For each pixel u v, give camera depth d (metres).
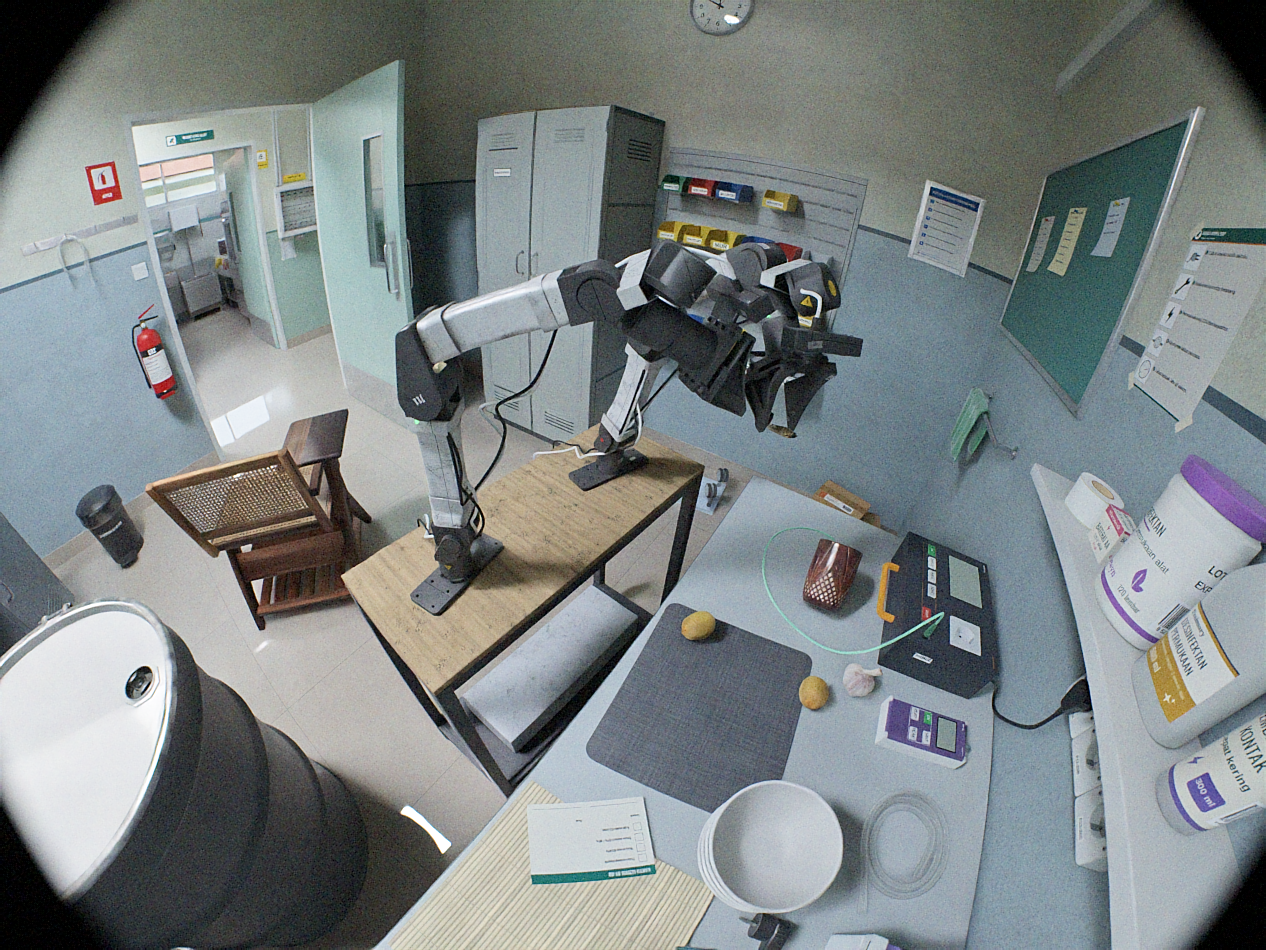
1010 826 0.377
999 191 1.153
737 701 0.605
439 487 0.613
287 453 1.004
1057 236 0.859
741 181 1.674
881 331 1.716
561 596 0.788
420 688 0.987
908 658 0.625
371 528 1.886
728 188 1.683
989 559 0.907
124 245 1.102
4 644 0.531
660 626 0.704
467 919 0.322
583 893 0.371
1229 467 0.242
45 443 1.010
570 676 1.216
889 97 1.180
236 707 0.627
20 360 0.810
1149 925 0.092
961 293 1.446
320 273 3.517
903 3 0.917
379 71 1.294
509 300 0.456
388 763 1.091
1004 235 1.229
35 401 0.922
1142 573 0.269
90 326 1.089
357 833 0.849
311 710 1.154
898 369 1.755
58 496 1.118
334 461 1.428
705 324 0.555
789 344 0.514
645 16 1.391
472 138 2.195
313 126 1.688
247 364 3.245
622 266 0.501
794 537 0.911
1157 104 0.352
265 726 0.740
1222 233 0.253
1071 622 0.485
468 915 0.326
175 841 0.304
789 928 0.323
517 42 1.707
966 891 0.346
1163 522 0.253
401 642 0.629
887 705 0.576
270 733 0.729
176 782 0.344
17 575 0.660
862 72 1.171
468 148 2.249
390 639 0.629
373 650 1.404
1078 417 0.639
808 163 1.501
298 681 1.222
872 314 1.702
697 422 2.466
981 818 0.430
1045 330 0.890
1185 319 0.340
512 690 1.153
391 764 1.091
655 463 1.102
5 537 0.661
